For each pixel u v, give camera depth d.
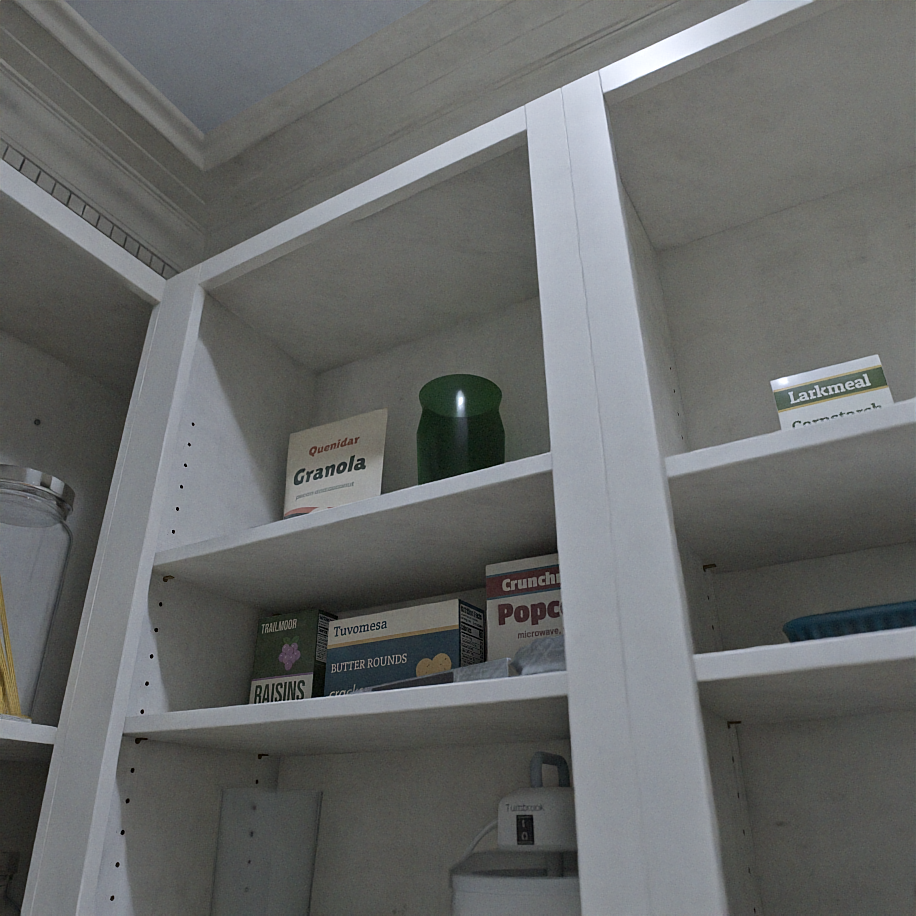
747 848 0.657
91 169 1.306
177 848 0.828
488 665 0.619
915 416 0.507
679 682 0.495
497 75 1.197
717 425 0.876
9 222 0.960
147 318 1.147
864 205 0.892
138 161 1.346
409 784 0.890
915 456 0.552
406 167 0.898
